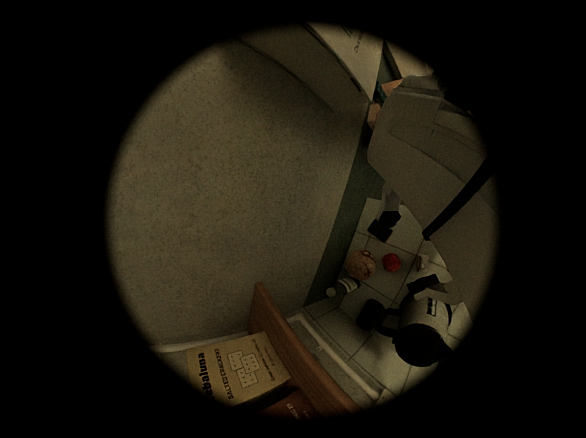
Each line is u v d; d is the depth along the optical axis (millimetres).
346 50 163
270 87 225
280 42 152
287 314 494
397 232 467
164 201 184
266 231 334
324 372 149
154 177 163
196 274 253
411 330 221
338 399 109
